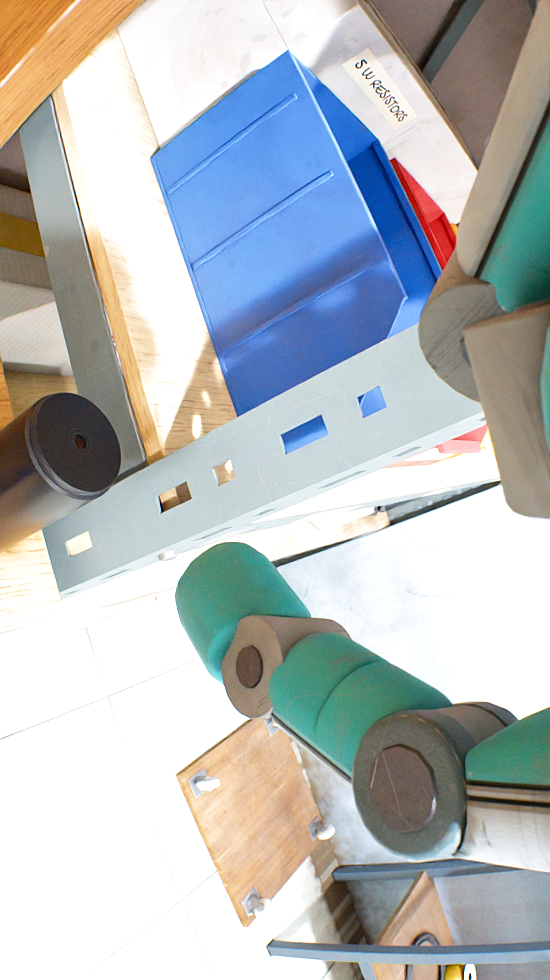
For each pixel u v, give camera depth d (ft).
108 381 1.101
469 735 0.268
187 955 3.887
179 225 1.315
